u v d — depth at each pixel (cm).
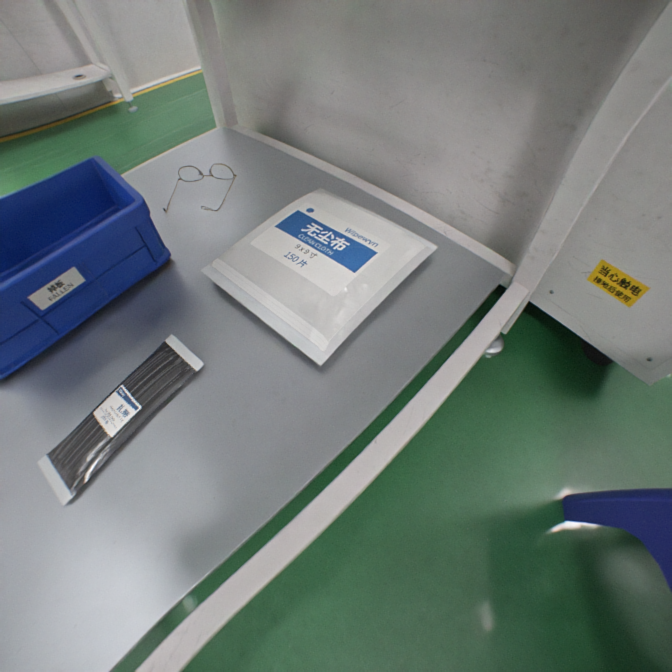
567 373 64.0
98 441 35.5
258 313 45.4
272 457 36.6
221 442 37.5
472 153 52.6
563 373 64.1
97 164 53.2
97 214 60.0
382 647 40.8
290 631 42.1
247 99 85.7
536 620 41.7
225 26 71.9
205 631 27.8
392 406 61.8
